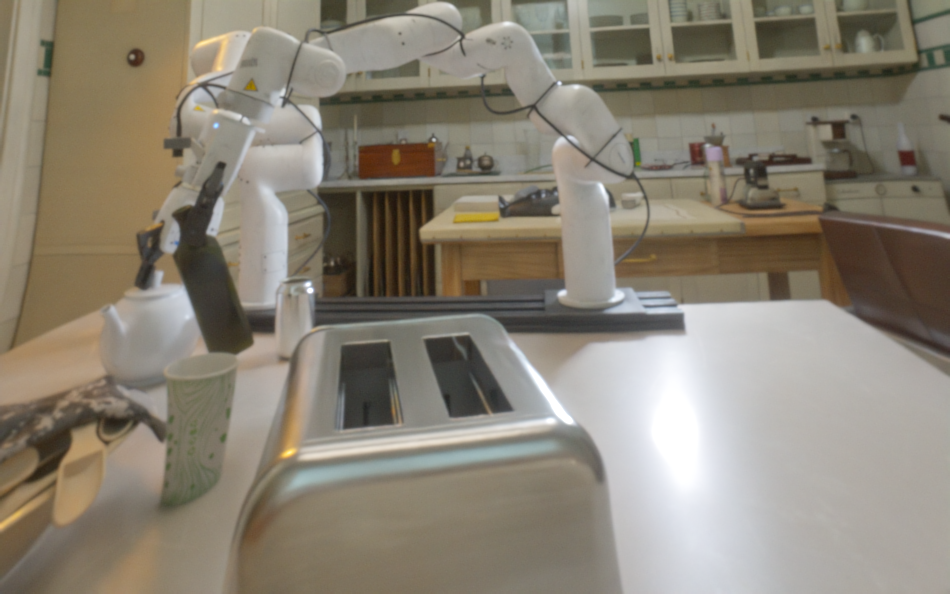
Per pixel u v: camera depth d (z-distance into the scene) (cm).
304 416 32.9
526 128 402.7
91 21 211.5
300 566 27.2
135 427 66.5
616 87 400.9
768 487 62.0
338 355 42.6
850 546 57.6
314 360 41.8
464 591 28.0
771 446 68.4
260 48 89.7
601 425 73.5
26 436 61.5
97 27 210.6
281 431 32.2
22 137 194.7
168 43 205.8
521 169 394.7
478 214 212.2
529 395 34.6
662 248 183.8
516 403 33.6
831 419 74.9
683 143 388.1
